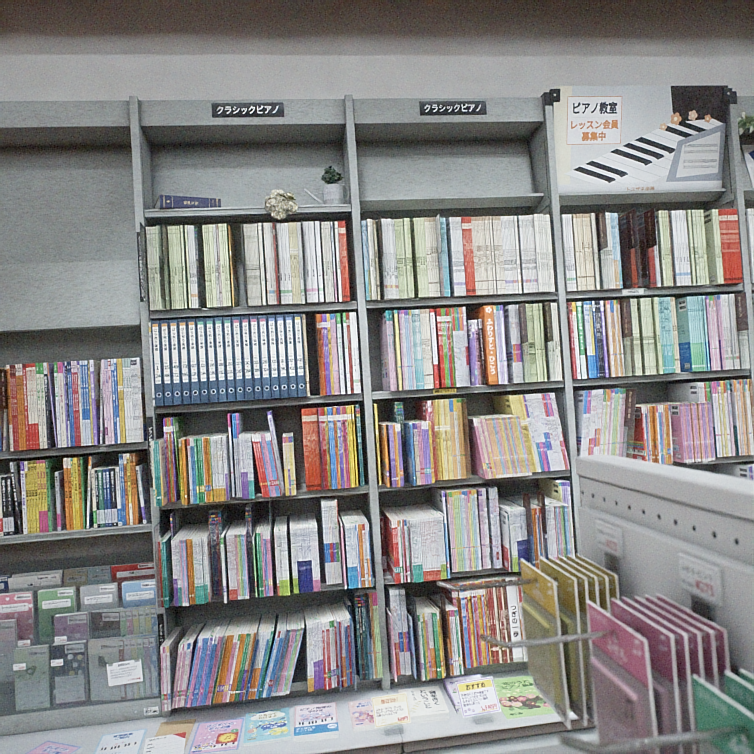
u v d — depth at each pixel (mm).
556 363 2625
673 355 2676
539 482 2820
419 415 2697
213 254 2470
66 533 2401
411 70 2863
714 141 2810
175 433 2442
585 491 707
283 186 2750
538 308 2632
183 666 2326
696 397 2717
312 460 2533
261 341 2472
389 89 2847
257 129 2604
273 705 2448
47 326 2423
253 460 2454
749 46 3070
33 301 2449
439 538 2460
